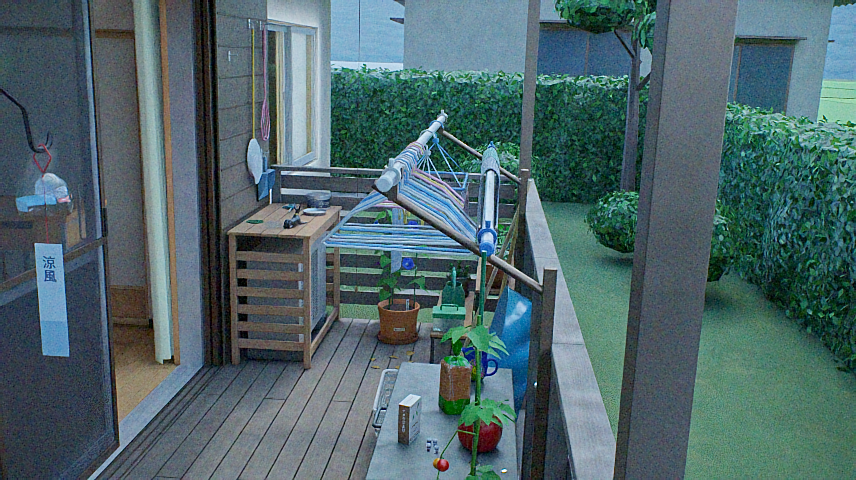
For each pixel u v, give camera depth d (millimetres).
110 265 5246
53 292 1237
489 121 10376
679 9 876
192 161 4411
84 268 3381
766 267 6438
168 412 4074
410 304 5298
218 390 4356
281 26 6237
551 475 2231
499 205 5354
